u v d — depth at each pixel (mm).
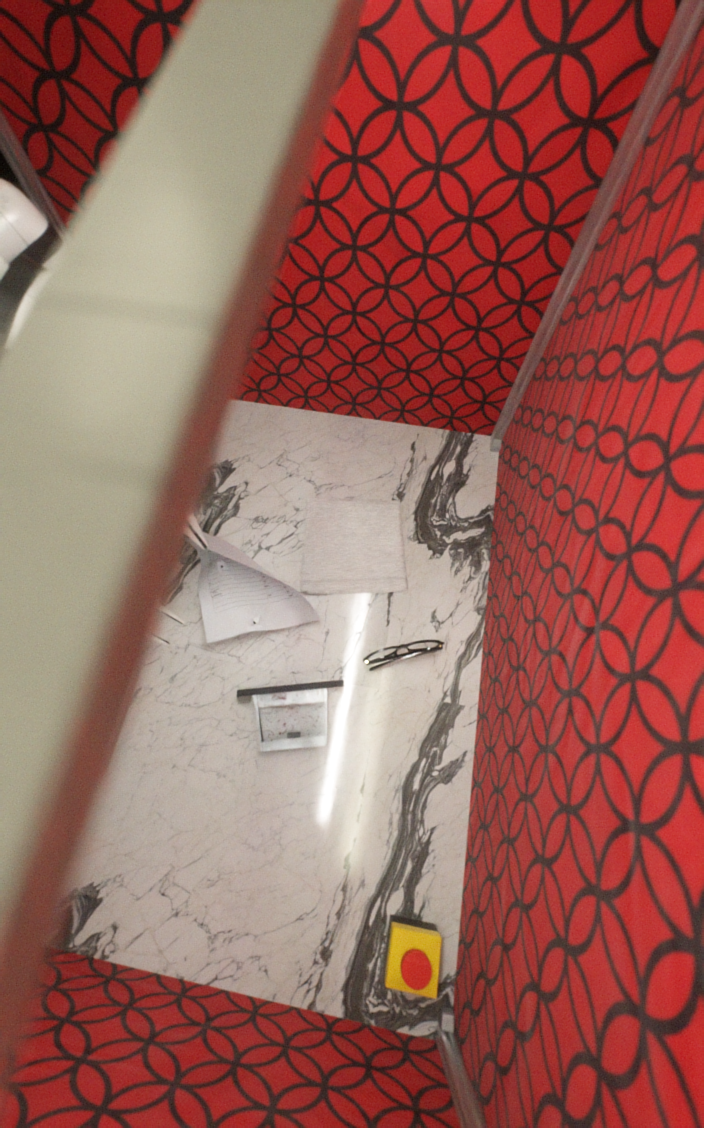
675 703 284
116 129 562
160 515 69
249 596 793
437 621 812
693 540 293
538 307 673
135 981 614
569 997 347
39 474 67
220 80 101
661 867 273
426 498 897
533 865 448
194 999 600
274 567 851
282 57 104
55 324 77
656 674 308
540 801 456
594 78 449
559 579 503
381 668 785
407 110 496
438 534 870
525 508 677
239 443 947
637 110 454
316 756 738
